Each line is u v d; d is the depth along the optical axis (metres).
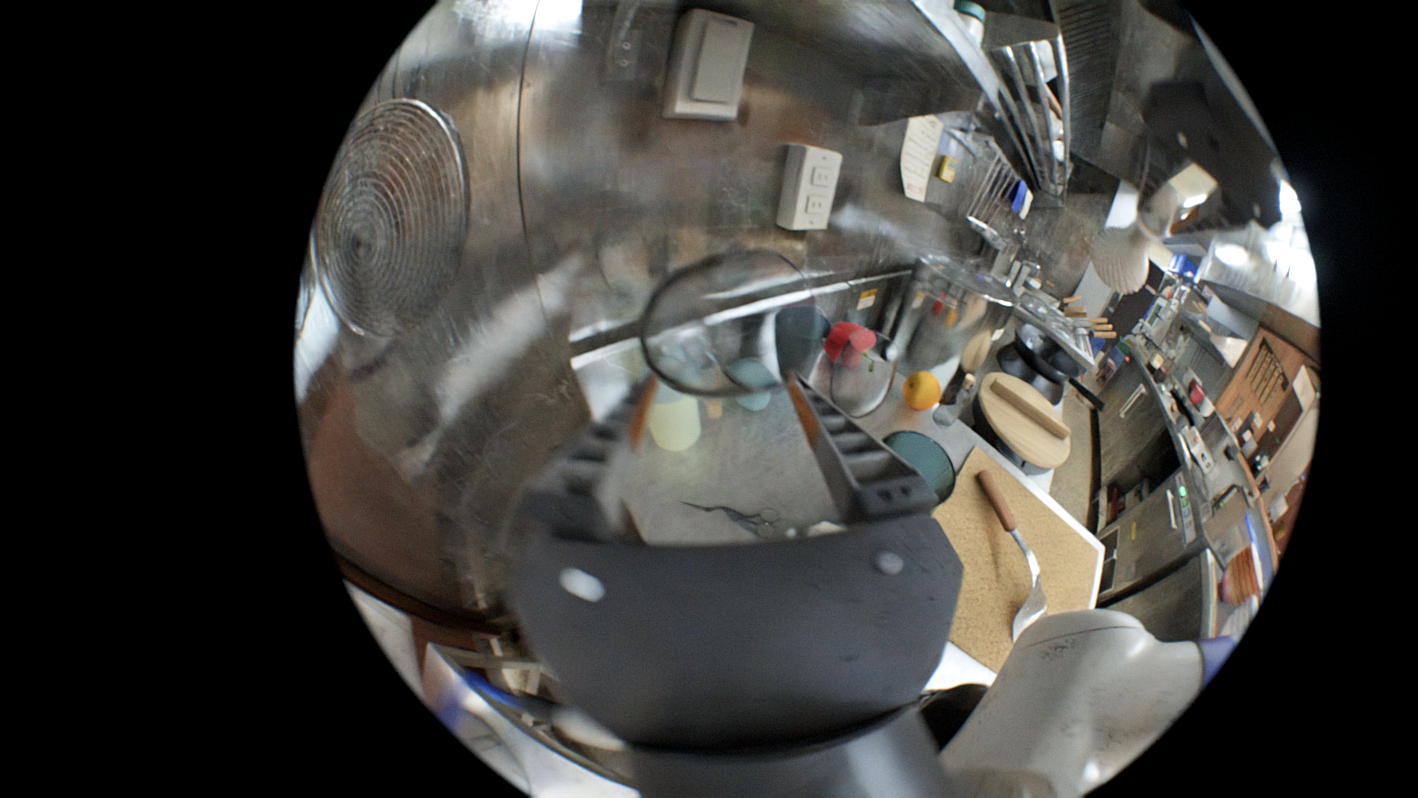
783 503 0.312
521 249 0.186
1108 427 1.500
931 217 0.708
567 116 0.144
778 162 0.342
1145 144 0.653
